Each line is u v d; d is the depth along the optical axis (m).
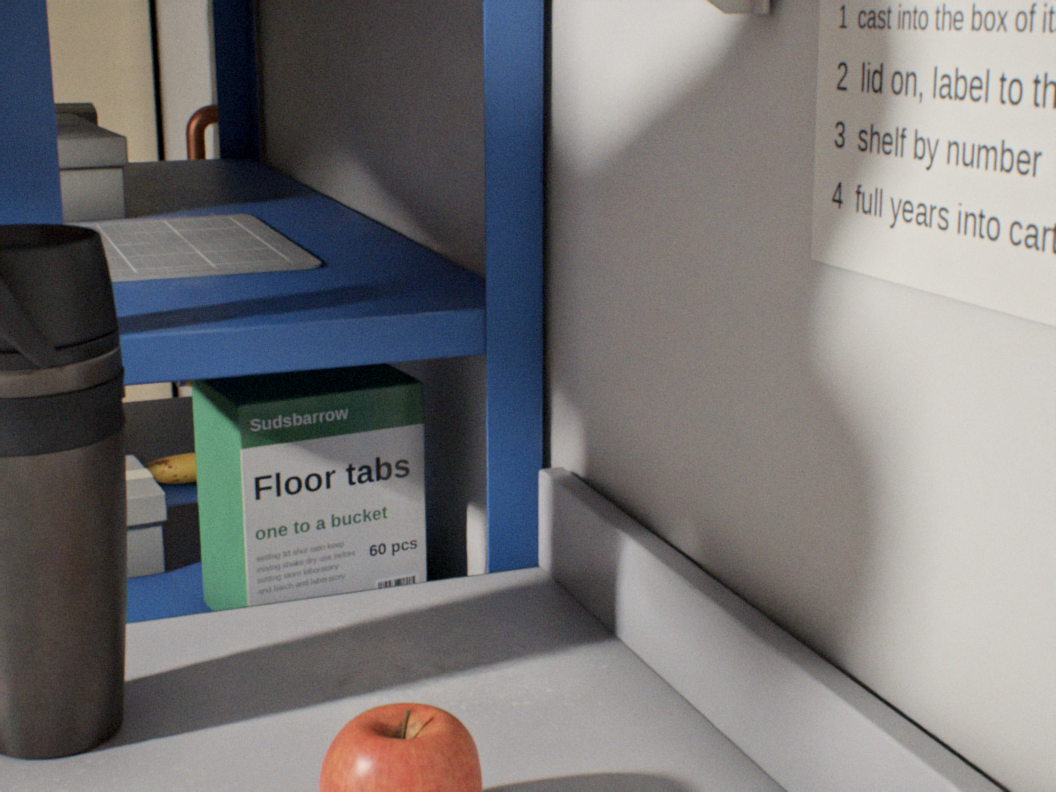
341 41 1.329
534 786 0.690
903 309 0.606
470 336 0.930
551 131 0.918
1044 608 0.545
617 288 0.852
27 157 0.816
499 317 0.931
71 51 2.196
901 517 0.620
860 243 0.628
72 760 0.713
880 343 0.623
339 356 0.905
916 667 0.620
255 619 0.868
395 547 1.102
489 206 0.912
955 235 0.570
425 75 1.127
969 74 0.554
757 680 0.699
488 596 0.899
